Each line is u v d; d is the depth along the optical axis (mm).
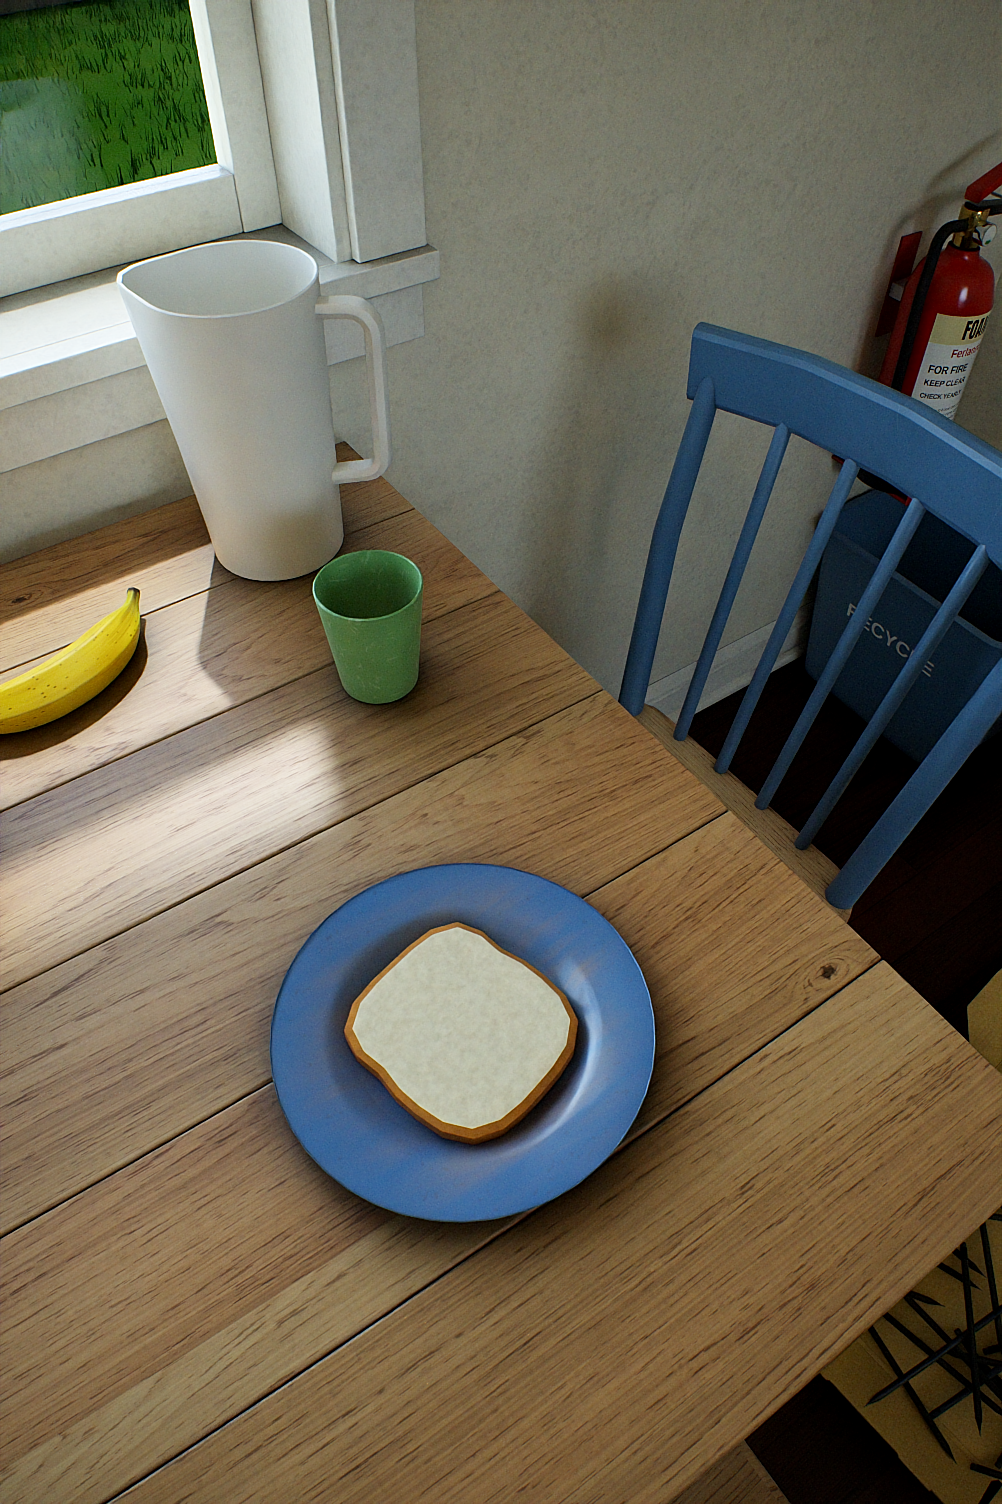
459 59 807
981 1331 1047
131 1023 551
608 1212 485
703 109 975
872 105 1096
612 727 698
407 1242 476
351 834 638
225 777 669
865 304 1321
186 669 737
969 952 1422
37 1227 479
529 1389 434
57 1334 447
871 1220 481
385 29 745
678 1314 454
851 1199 488
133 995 563
